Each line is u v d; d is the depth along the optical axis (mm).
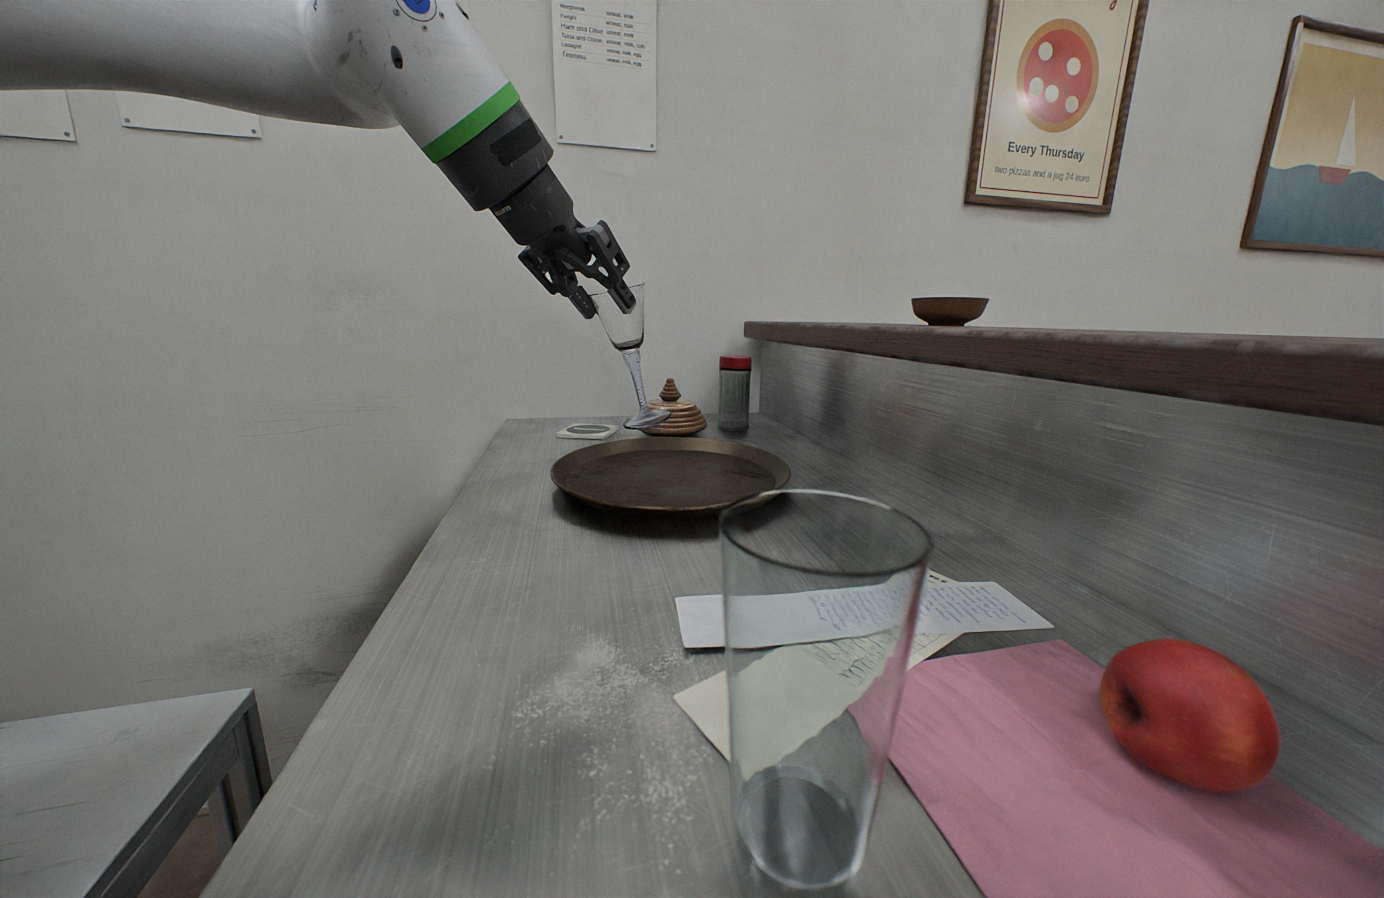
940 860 220
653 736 282
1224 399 313
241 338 997
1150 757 250
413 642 358
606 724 290
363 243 1011
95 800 433
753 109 1126
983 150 1269
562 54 1016
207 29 403
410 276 1042
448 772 258
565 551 500
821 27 1123
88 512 1001
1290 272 1601
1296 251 1588
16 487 965
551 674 329
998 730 289
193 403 1002
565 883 208
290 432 1052
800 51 1123
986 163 1278
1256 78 1416
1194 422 370
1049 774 262
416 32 390
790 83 1133
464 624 380
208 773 494
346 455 1086
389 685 317
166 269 947
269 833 226
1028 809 242
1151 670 251
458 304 1073
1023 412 511
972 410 577
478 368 1110
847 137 1188
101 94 875
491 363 1114
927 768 263
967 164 1272
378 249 1019
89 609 1037
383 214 1008
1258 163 1481
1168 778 261
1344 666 301
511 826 231
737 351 1237
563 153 1058
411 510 1141
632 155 1090
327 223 990
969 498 586
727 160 1137
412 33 389
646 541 525
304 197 972
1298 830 235
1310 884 212
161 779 454
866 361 784
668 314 1180
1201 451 366
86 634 1045
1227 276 1545
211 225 949
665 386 991
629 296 581
